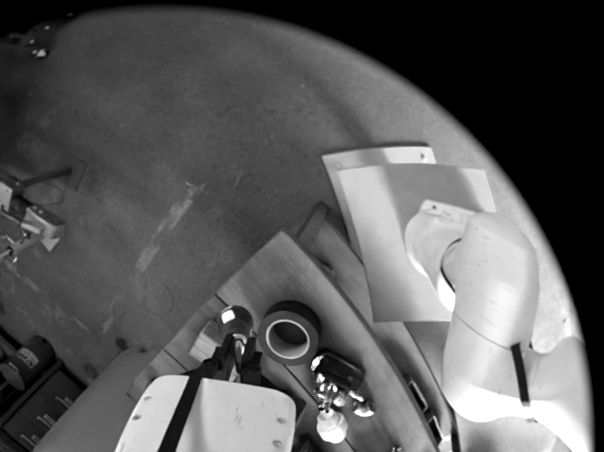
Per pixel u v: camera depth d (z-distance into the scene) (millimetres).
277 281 492
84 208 1345
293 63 423
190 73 611
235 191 989
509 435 927
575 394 80
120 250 1473
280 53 400
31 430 2271
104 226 1392
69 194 1303
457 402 256
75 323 2103
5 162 1230
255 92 604
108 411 1596
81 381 2645
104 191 1224
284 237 424
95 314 1939
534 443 811
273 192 922
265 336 541
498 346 172
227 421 170
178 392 196
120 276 1610
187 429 169
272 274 487
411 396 508
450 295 269
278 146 760
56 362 2516
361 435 635
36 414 2323
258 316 567
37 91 796
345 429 596
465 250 165
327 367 546
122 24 397
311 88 494
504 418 907
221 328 298
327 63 353
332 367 539
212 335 602
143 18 354
